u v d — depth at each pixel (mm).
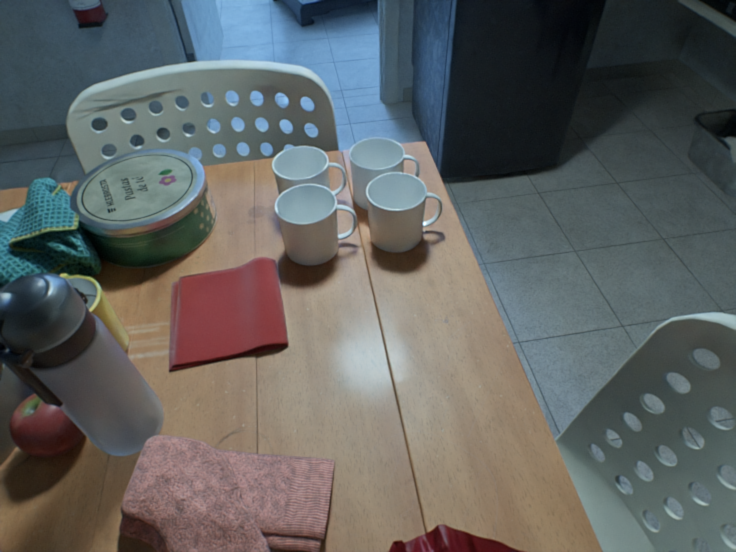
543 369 1440
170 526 466
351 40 3009
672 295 1612
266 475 506
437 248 741
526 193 1982
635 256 1733
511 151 1938
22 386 566
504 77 1705
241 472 506
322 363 612
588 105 2423
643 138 2219
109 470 530
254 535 464
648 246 1764
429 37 1866
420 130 2216
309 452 537
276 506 486
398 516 491
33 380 405
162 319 665
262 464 514
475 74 1685
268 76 915
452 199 1970
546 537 474
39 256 687
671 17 2406
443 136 1865
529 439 540
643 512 664
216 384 596
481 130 1848
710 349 525
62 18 1995
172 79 916
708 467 566
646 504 655
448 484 510
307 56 2877
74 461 537
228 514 469
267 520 477
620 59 2526
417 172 803
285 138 982
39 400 521
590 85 2556
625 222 1852
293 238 687
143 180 743
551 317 1566
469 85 1712
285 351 625
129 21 2042
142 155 788
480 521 485
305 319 659
